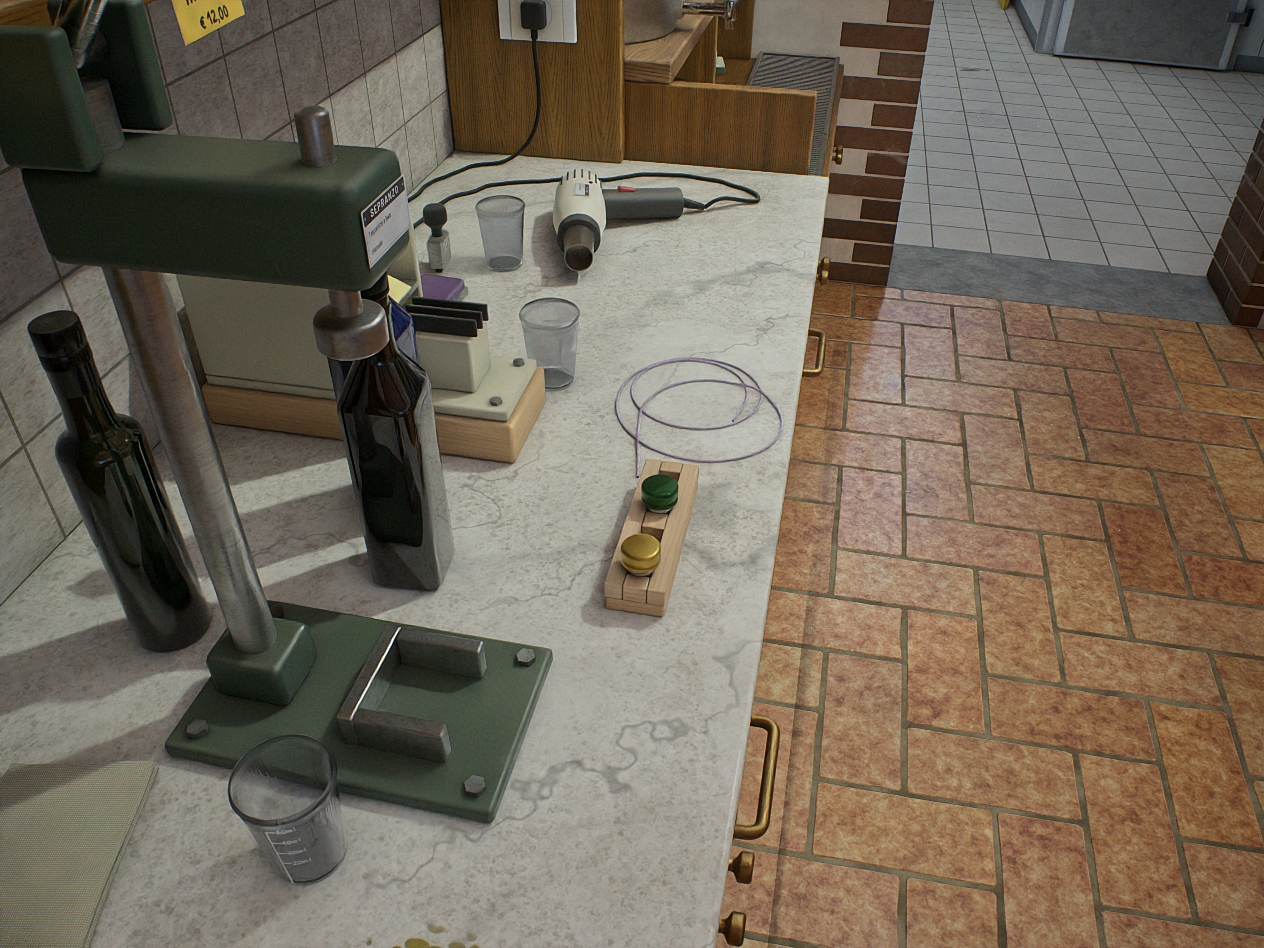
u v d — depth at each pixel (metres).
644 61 1.507
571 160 1.601
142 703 0.719
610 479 0.935
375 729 0.657
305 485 0.926
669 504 0.840
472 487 0.924
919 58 2.749
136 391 0.933
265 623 0.681
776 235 1.372
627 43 1.574
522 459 0.959
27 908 0.579
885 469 2.425
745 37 2.769
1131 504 2.322
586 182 1.342
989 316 3.046
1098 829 1.633
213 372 0.969
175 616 0.741
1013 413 2.622
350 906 0.597
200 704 0.702
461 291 1.216
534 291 1.236
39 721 0.704
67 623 0.782
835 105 2.478
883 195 3.012
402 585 0.812
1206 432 2.557
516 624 0.786
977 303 3.114
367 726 0.657
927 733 1.795
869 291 3.172
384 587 0.818
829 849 1.609
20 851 0.610
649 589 0.776
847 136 2.927
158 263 0.476
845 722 1.816
